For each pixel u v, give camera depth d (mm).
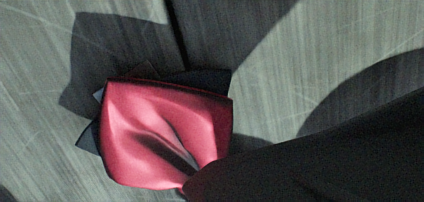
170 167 171
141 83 149
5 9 143
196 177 137
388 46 184
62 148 183
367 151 106
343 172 105
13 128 172
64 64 160
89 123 163
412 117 101
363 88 196
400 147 102
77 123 177
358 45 180
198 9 156
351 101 199
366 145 108
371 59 186
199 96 155
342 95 196
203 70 158
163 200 216
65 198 202
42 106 169
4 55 153
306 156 116
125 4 150
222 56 171
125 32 156
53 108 170
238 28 164
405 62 191
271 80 183
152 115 156
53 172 191
